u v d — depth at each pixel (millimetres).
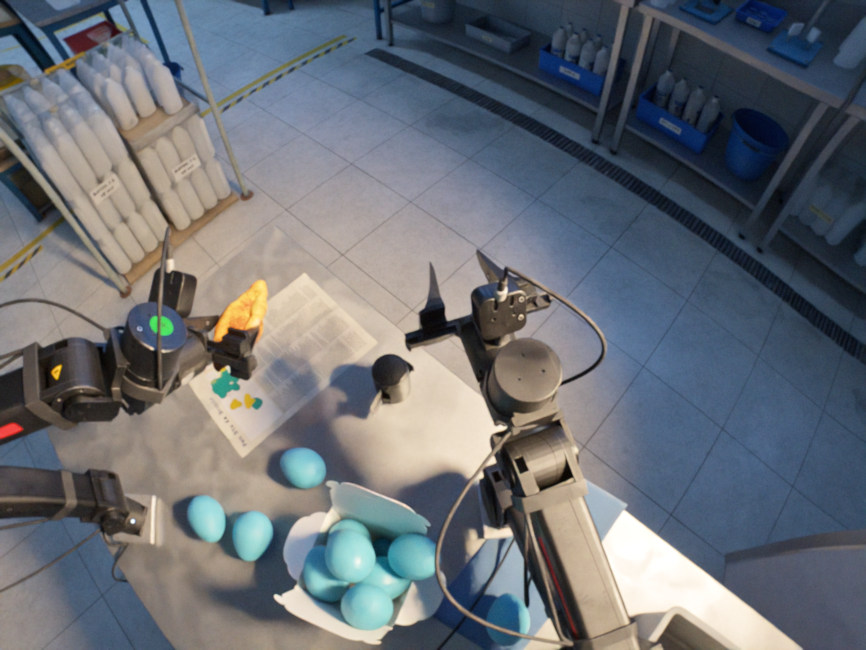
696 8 1614
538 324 1856
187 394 799
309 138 2450
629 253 2027
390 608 498
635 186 2241
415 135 2433
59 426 385
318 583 541
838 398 1635
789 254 2035
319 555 560
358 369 823
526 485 442
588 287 1939
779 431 1585
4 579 1328
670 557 644
